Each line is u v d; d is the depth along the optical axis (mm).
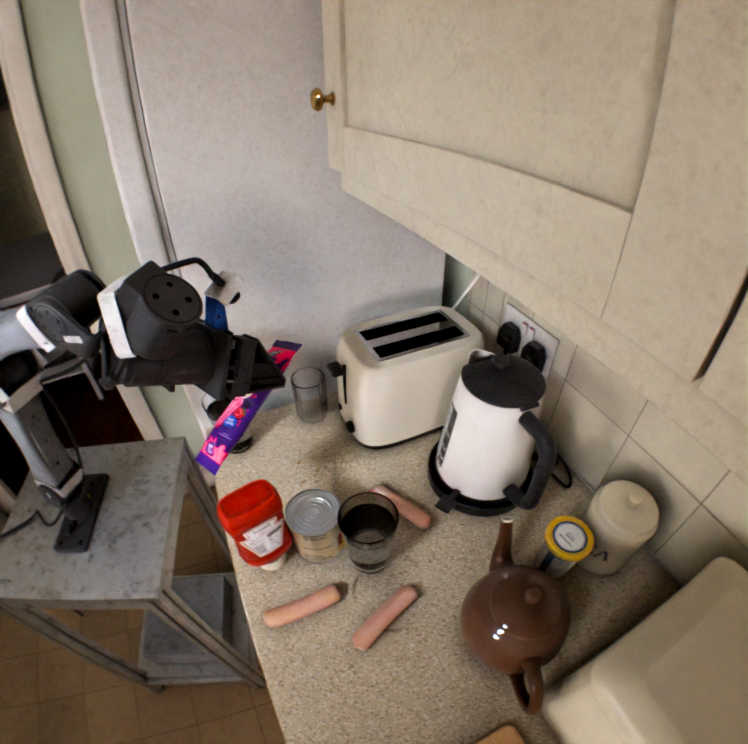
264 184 630
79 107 798
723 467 434
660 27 139
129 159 516
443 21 276
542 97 226
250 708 1076
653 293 197
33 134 767
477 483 622
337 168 577
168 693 1086
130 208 560
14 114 720
